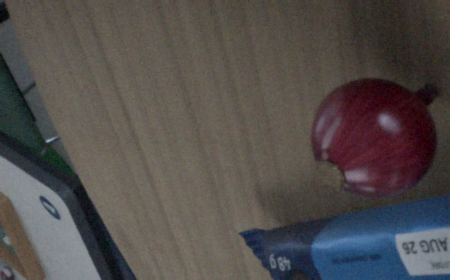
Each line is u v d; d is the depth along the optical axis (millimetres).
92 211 1658
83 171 362
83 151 346
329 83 196
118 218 370
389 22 167
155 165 303
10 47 3347
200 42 225
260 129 233
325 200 233
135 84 271
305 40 191
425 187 195
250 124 235
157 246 357
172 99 259
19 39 315
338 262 208
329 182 163
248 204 270
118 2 242
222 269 322
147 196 328
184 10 220
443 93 169
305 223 235
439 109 173
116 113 297
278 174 243
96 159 341
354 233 202
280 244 235
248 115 233
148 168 309
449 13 153
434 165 187
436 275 178
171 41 236
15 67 3457
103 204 372
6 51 3409
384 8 165
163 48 242
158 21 233
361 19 172
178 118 265
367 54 179
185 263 347
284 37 196
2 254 2093
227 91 232
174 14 225
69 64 297
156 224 341
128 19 245
